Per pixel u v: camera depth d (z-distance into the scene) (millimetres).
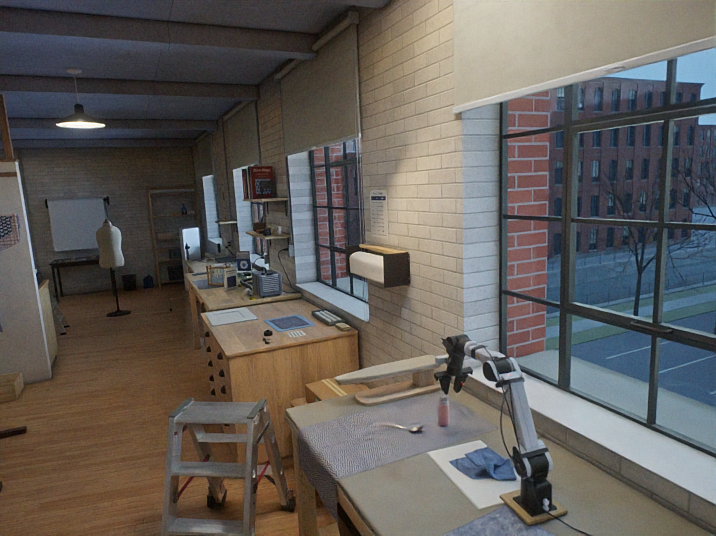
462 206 2147
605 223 1750
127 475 3253
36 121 6253
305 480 2191
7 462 3487
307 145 3789
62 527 2767
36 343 4950
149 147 9707
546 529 1356
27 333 4906
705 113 1406
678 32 1238
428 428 1941
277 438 3166
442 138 2224
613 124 1671
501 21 1786
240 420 2323
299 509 2234
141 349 5907
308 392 3020
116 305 8370
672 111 1520
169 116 6639
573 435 1723
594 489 1518
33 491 3124
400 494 1539
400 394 2226
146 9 2785
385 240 2837
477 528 1371
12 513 2913
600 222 1768
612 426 1704
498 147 2184
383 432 1925
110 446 3642
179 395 4505
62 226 9113
